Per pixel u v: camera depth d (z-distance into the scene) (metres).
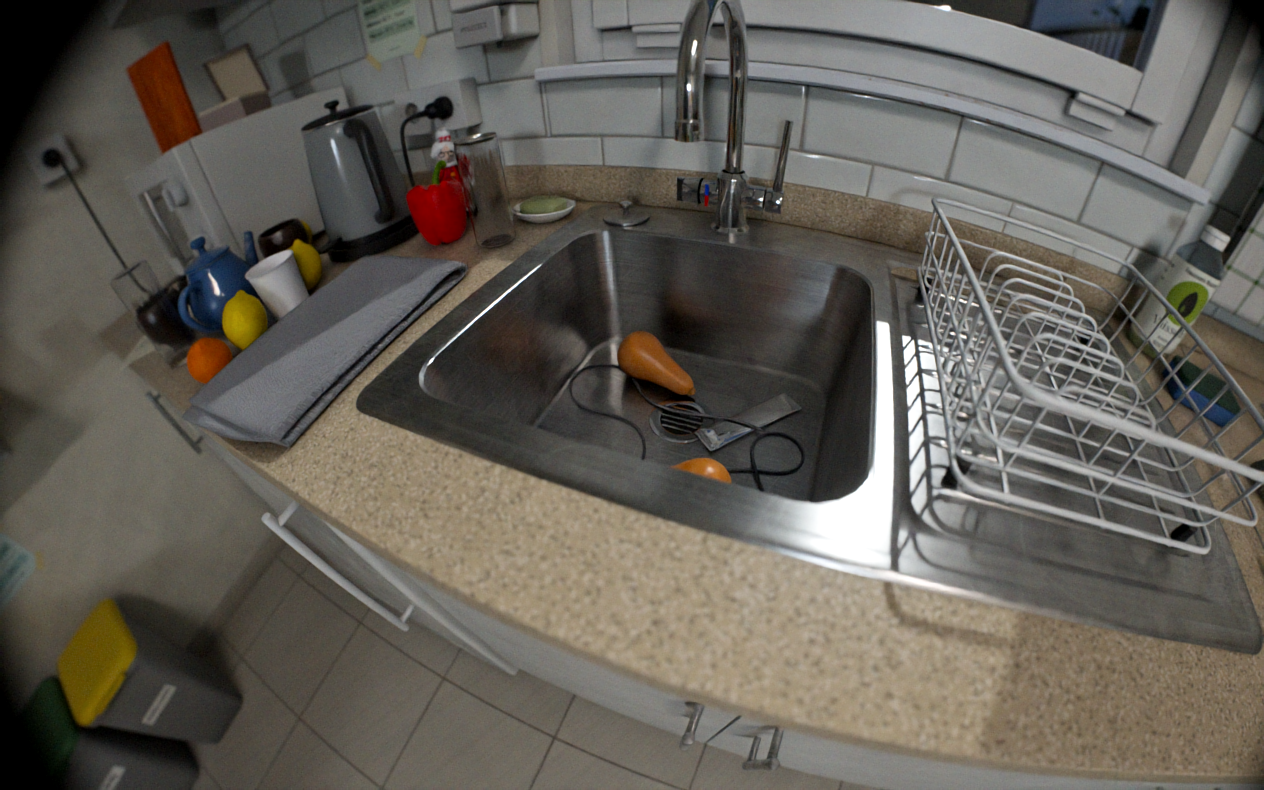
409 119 0.522
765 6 0.406
